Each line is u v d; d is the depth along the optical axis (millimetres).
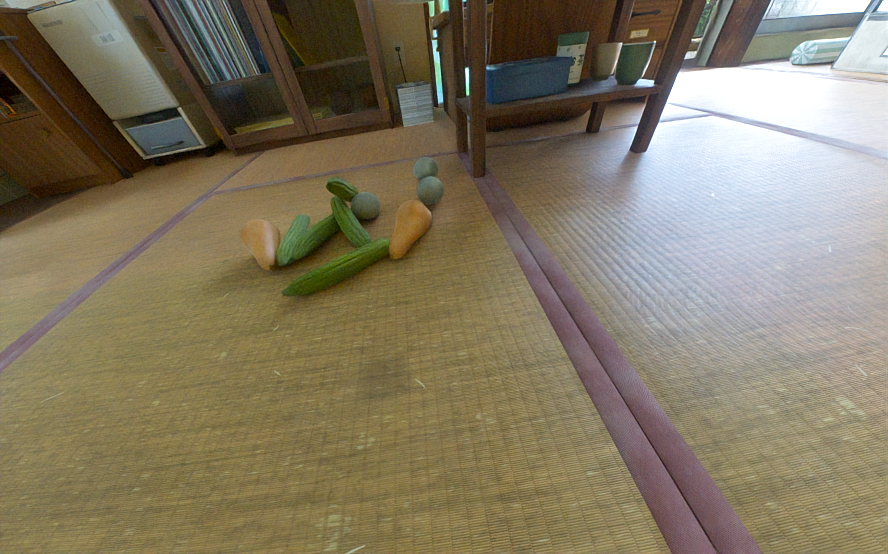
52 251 658
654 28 858
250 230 454
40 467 250
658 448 205
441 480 210
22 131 948
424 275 399
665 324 287
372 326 338
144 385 311
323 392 278
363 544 186
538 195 545
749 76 1203
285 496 213
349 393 274
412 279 396
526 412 240
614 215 457
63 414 293
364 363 299
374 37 951
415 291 376
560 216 475
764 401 219
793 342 253
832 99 821
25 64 856
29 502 227
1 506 226
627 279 343
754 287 308
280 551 188
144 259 553
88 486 233
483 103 532
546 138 815
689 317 290
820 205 410
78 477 240
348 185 476
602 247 397
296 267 457
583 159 659
